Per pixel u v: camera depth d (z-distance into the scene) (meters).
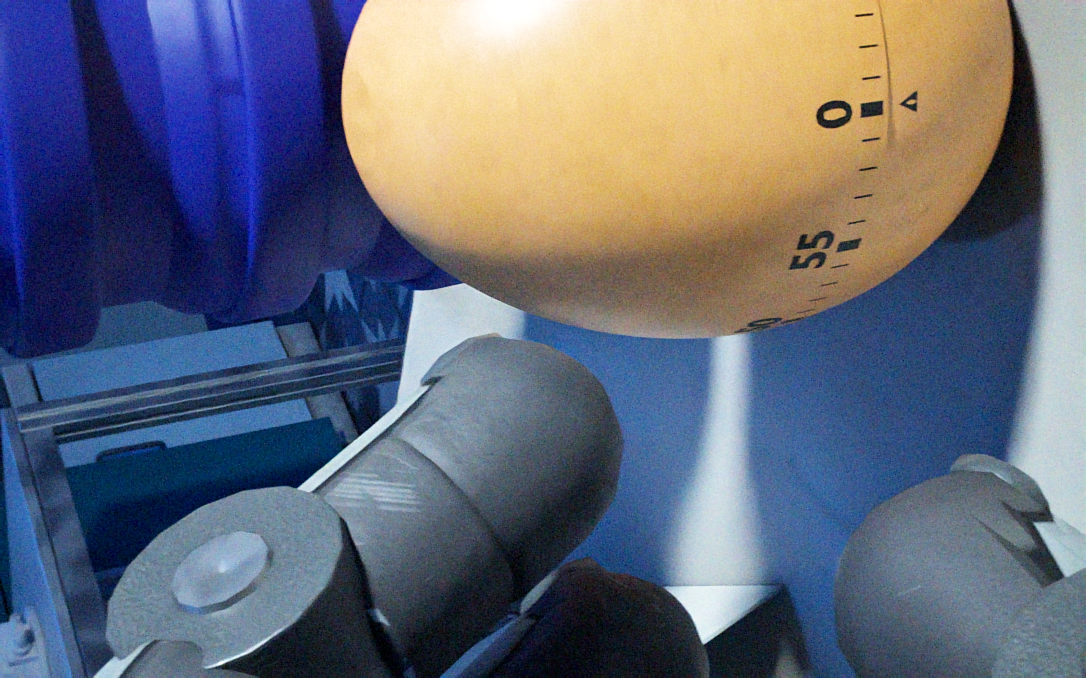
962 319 0.219
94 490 2.732
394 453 0.112
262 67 0.218
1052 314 0.203
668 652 0.128
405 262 0.249
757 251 0.180
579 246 0.178
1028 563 0.116
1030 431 0.210
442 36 0.174
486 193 0.176
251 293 0.236
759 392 0.269
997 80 0.190
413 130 0.177
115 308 3.608
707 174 0.173
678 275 0.181
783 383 0.262
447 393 0.115
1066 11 0.192
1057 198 0.199
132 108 0.217
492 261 0.183
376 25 0.181
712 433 0.285
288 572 0.105
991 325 0.214
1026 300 0.207
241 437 2.861
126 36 0.216
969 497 0.124
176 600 0.106
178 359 3.104
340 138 0.230
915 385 0.230
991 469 0.129
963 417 0.222
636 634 0.127
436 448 0.112
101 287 0.223
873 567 0.123
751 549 0.279
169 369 3.084
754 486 0.275
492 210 0.177
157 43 0.217
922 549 0.120
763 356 0.266
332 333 3.137
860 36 0.175
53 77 0.207
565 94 0.171
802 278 0.186
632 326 0.191
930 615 0.117
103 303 0.238
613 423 0.119
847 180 0.178
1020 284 0.207
